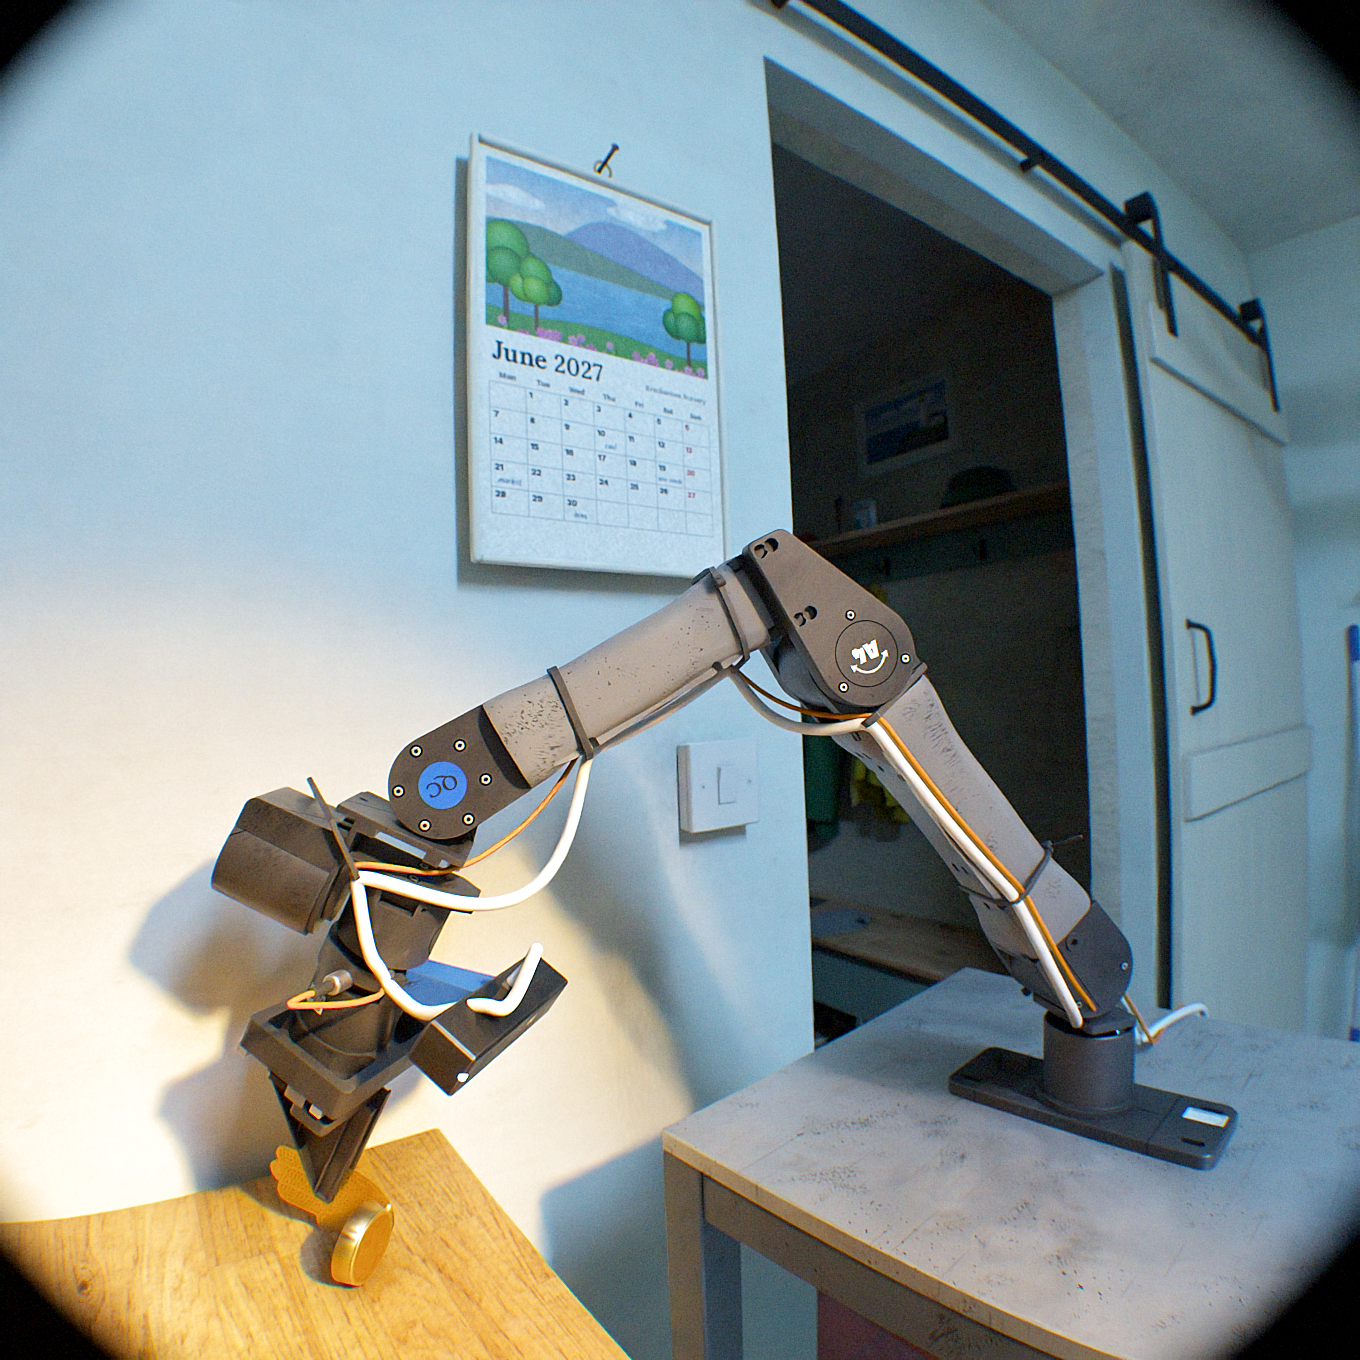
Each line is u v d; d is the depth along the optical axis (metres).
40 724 0.461
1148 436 1.354
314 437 0.574
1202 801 1.333
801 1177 0.459
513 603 0.662
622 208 0.723
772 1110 0.543
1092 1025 0.480
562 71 0.719
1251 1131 0.448
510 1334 0.363
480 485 0.625
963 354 2.407
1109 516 1.429
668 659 0.444
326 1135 0.430
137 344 0.503
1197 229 1.789
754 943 0.797
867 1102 0.546
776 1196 0.444
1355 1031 1.716
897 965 2.149
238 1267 0.402
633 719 0.448
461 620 0.634
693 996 0.748
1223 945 1.426
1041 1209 0.405
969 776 0.474
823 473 2.911
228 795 0.527
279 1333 0.351
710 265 0.784
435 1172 0.514
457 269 0.648
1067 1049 0.492
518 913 0.649
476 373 0.622
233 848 0.396
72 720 0.473
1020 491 2.007
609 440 0.700
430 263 0.634
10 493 0.456
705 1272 0.494
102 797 0.480
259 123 0.553
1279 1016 1.661
